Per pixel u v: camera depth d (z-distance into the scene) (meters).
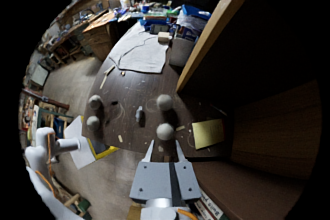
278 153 0.135
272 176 0.108
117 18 0.394
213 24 0.084
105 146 0.687
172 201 0.080
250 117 0.335
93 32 0.408
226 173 0.246
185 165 0.166
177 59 0.387
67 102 0.861
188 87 0.347
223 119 0.431
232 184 0.163
